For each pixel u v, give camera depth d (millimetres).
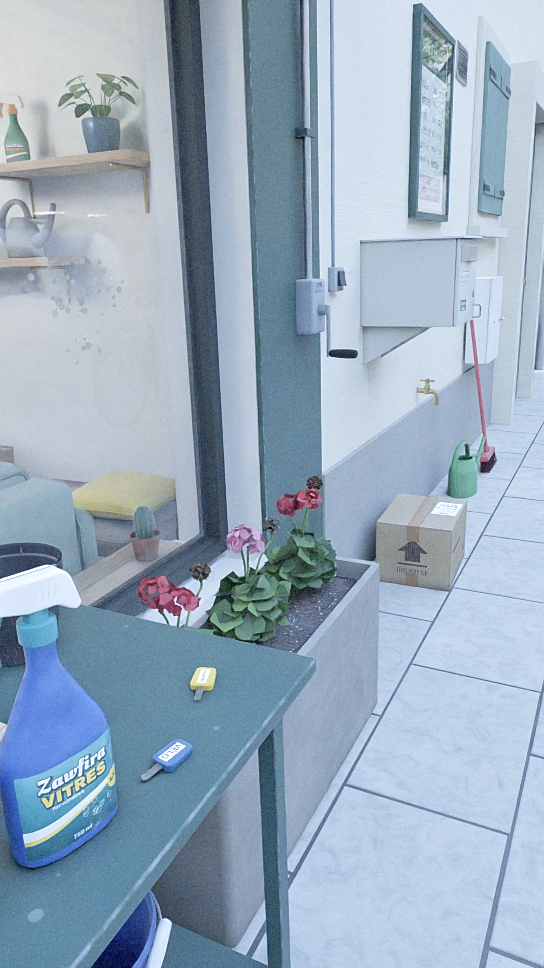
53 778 617
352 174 2445
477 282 4217
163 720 835
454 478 3781
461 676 2237
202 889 1340
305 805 1622
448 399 4090
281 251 2007
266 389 2015
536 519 3519
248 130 1797
